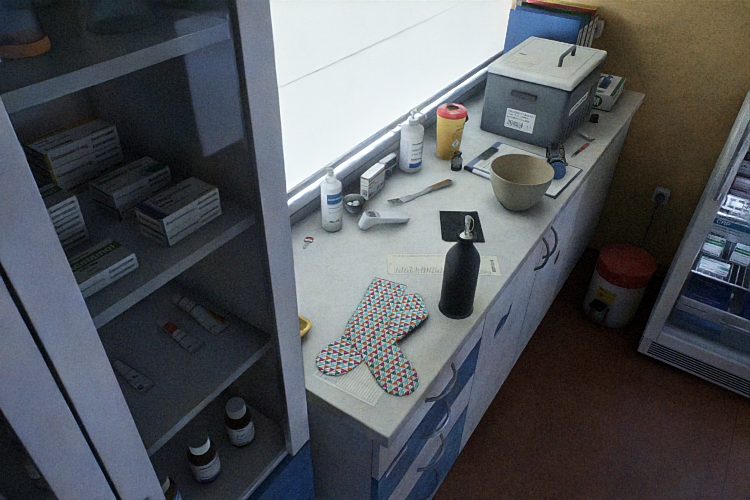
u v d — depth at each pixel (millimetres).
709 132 2320
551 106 1855
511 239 1524
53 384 546
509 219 1600
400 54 1702
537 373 2247
